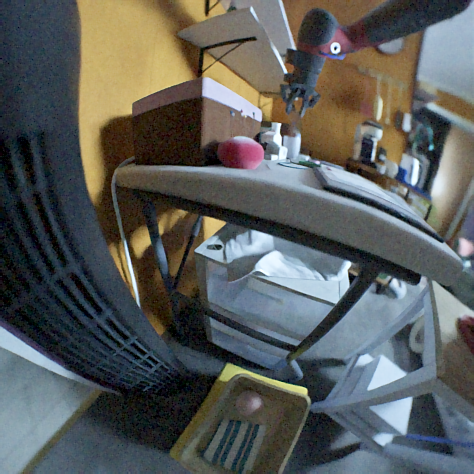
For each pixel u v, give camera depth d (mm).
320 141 944
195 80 133
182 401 404
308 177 199
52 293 83
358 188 161
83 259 81
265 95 748
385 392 133
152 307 513
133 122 202
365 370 362
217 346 648
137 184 231
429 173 1029
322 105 782
